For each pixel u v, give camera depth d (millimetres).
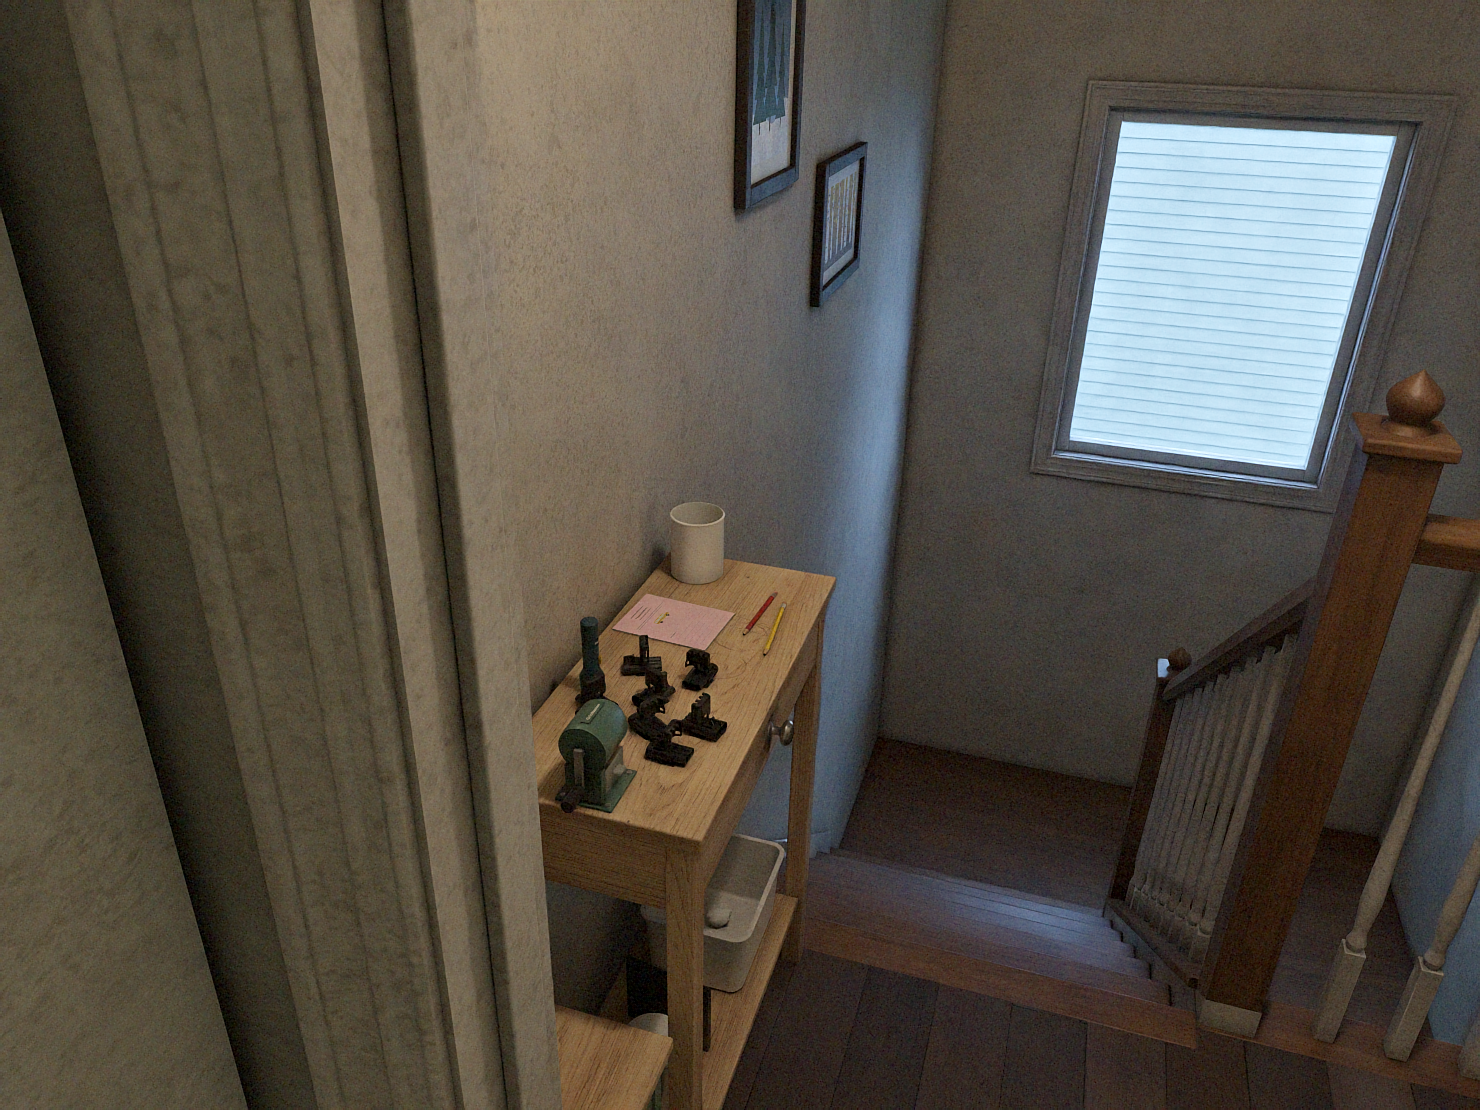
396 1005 541
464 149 416
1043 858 4254
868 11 2550
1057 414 4053
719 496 2024
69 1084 488
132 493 456
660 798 1228
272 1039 604
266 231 372
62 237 410
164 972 534
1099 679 4474
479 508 469
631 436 1566
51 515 434
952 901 3239
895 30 2875
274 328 387
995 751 4772
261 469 416
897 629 4659
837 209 2516
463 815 523
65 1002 479
